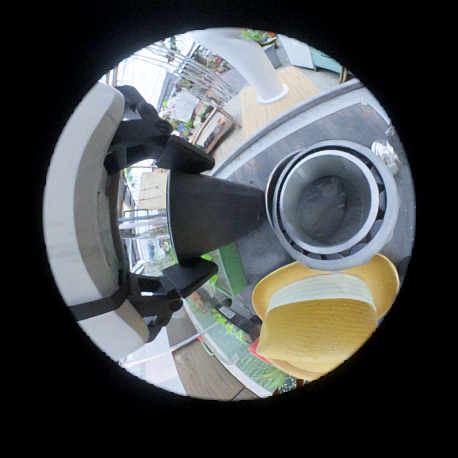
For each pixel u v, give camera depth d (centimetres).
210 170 160.0
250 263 16.3
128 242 161.5
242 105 18.6
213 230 7.0
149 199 151.7
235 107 91.8
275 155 10.6
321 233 7.1
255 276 15.4
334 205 5.6
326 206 6.5
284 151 9.4
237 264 16.9
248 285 16.9
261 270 14.3
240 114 89.4
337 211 5.3
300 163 5.4
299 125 6.0
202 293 40.0
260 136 11.7
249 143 13.5
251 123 18.8
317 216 7.5
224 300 19.8
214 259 18.1
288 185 7.3
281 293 9.2
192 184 5.0
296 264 8.7
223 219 7.6
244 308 18.4
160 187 177.0
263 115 15.0
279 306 6.8
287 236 6.6
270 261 13.0
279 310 6.1
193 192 5.1
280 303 7.2
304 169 5.7
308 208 8.4
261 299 13.5
